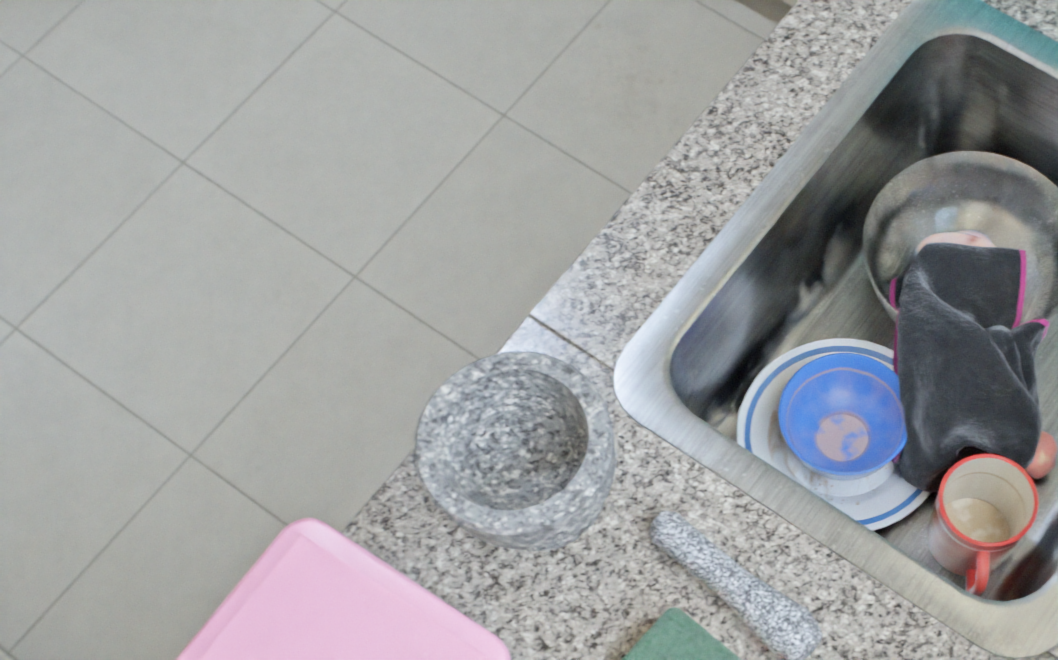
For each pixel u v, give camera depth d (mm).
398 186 1923
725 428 1029
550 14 2028
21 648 1687
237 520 1746
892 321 1063
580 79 1986
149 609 1704
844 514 832
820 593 814
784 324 1048
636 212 908
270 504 1753
